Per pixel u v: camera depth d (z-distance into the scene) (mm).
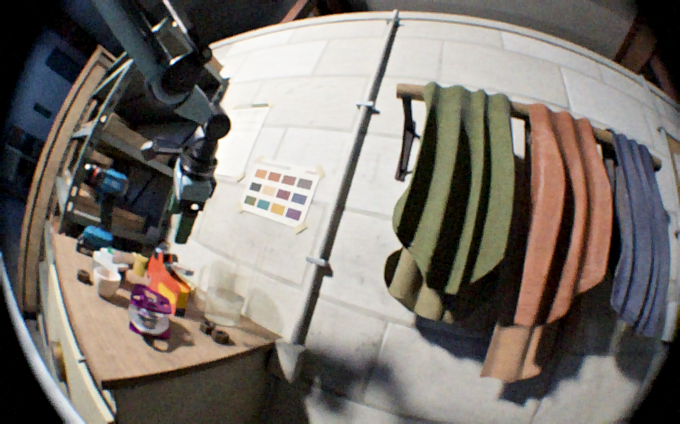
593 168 313
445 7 1260
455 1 1180
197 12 1660
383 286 534
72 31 1297
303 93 781
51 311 264
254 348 435
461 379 419
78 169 424
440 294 405
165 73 206
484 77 610
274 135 759
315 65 816
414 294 434
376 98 689
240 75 946
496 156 383
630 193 272
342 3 1469
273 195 685
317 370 512
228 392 374
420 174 407
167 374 229
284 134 748
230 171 767
